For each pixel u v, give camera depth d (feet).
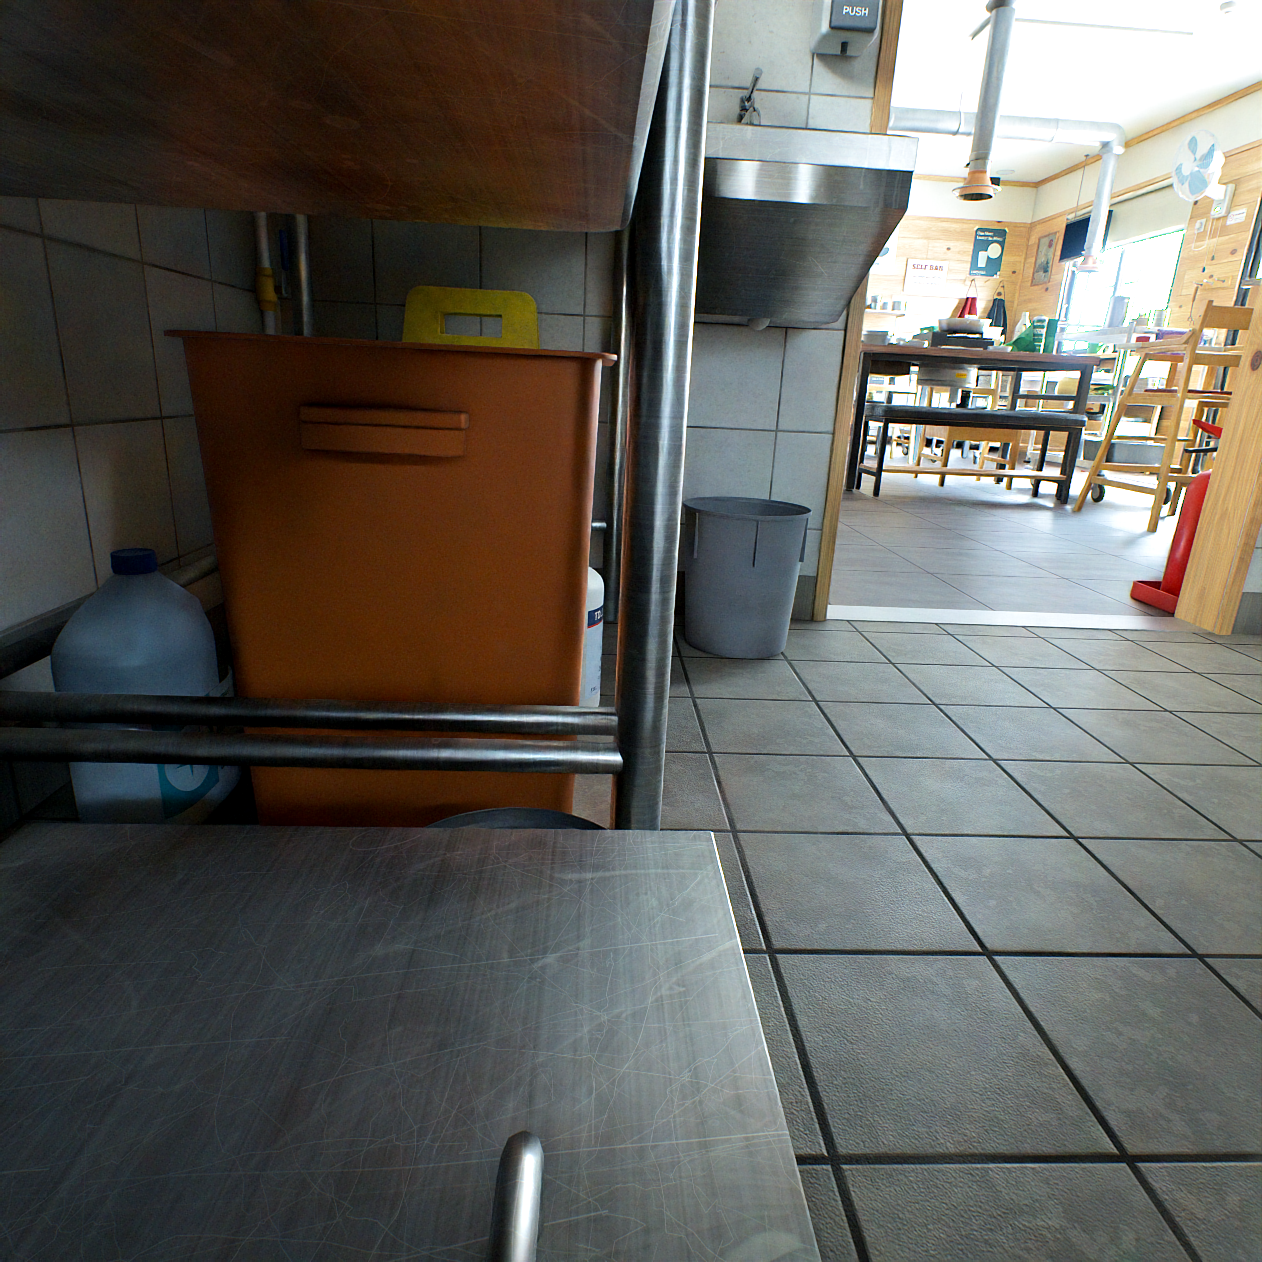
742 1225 0.668
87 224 3.097
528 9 0.645
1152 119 20.010
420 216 1.525
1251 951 2.447
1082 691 4.602
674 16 1.512
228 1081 0.782
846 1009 2.133
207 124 1.003
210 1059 0.805
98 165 1.249
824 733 3.855
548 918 1.038
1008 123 18.872
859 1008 2.139
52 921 0.993
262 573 2.118
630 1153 0.726
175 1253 0.629
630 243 4.767
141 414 3.508
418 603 2.164
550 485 2.075
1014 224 26.632
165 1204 0.665
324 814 2.365
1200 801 3.373
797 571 4.864
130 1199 0.668
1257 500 5.624
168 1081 0.779
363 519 2.082
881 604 6.292
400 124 0.962
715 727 3.859
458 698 2.261
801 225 4.082
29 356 2.804
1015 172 25.229
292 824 2.371
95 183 1.380
